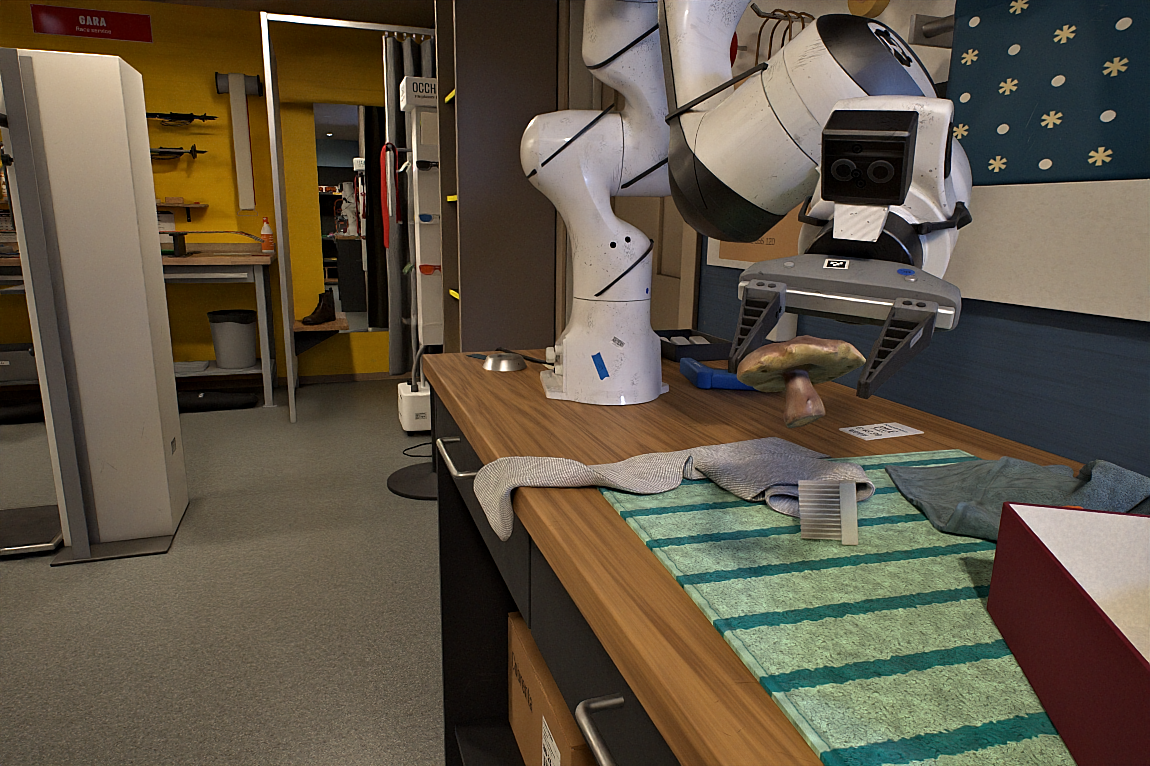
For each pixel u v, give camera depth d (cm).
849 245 40.9
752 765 33.9
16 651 193.4
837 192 38.7
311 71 463.1
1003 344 86.5
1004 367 86.5
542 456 77.4
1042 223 78.8
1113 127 59.3
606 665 54.4
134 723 166.9
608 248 95.5
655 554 54.8
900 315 36.0
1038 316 82.0
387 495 304.9
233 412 428.3
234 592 225.1
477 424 88.9
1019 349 84.5
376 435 387.7
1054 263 77.8
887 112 36.5
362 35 467.9
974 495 64.8
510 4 224.2
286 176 471.7
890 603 47.8
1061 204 76.7
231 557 248.0
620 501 64.4
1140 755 28.5
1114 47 58.8
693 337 140.9
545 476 68.0
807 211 104.9
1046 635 37.8
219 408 430.5
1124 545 44.0
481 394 104.0
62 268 233.2
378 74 475.9
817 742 34.9
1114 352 74.3
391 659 192.3
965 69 72.3
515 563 80.8
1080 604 34.3
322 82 466.5
